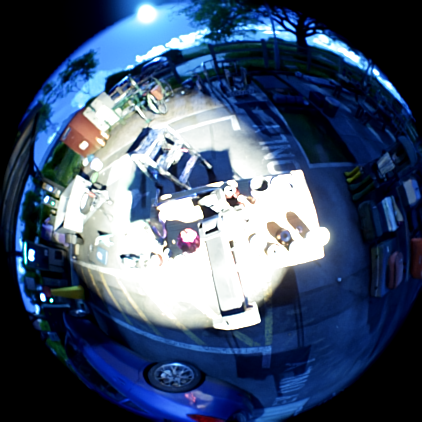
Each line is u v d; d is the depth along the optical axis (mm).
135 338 1230
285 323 977
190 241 558
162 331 1216
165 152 1562
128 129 2874
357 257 934
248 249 594
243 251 596
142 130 2545
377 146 1079
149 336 1214
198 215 698
